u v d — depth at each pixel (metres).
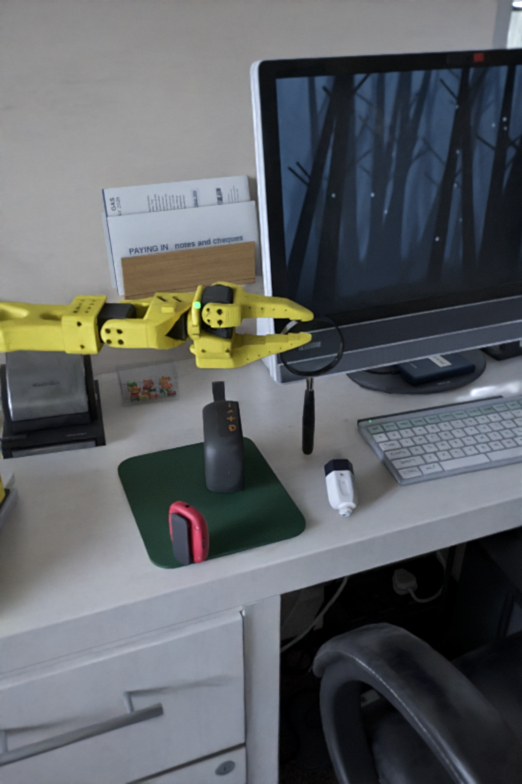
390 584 1.572
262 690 0.889
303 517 0.851
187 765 0.901
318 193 0.908
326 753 1.367
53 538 0.829
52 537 0.830
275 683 0.891
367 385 1.112
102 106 1.002
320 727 1.399
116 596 0.752
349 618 1.495
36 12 0.924
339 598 1.538
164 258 1.057
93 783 0.849
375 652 0.685
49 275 1.083
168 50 0.999
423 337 1.026
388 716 0.876
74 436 0.977
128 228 1.050
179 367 1.180
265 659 0.864
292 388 1.120
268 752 0.952
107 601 0.746
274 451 0.975
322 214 0.918
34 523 0.851
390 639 0.704
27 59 0.944
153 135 1.043
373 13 1.074
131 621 0.759
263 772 0.969
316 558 0.813
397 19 1.091
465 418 1.021
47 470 0.941
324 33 1.062
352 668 0.739
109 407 1.074
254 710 0.901
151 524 0.842
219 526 0.838
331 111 0.882
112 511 0.869
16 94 0.958
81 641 0.747
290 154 0.881
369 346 1.000
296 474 0.931
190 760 0.894
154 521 0.846
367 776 0.835
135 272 1.052
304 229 0.916
